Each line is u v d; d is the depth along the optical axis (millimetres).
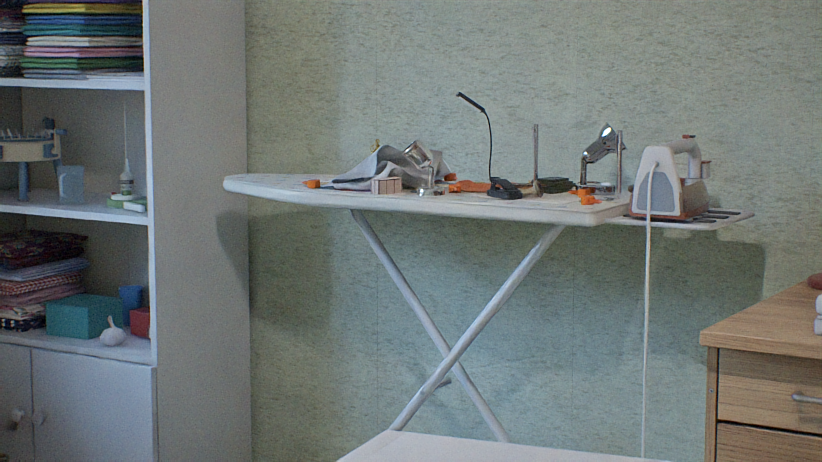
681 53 3166
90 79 3601
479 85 3431
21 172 3844
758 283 3136
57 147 3865
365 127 3609
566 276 3371
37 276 3903
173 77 3522
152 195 3490
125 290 3926
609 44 3250
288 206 3759
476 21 3415
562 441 3426
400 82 3542
